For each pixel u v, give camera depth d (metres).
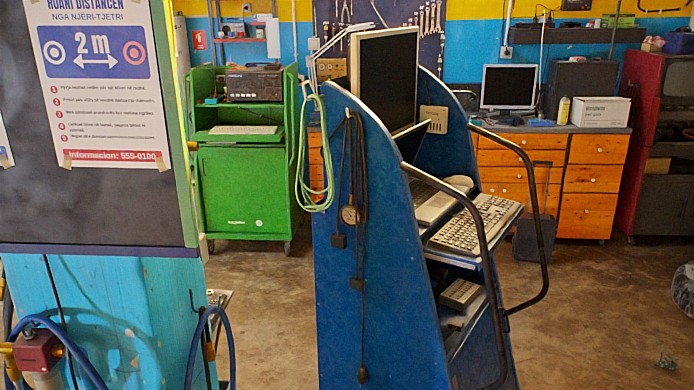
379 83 1.564
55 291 1.001
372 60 1.502
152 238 0.941
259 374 2.549
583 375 2.507
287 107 3.408
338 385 1.784
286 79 3.372
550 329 2.857
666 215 3.646
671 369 2.538
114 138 0.873
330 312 1.689
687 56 3.289
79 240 0.956
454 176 1.813
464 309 1.745
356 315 1.629
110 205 0.923
